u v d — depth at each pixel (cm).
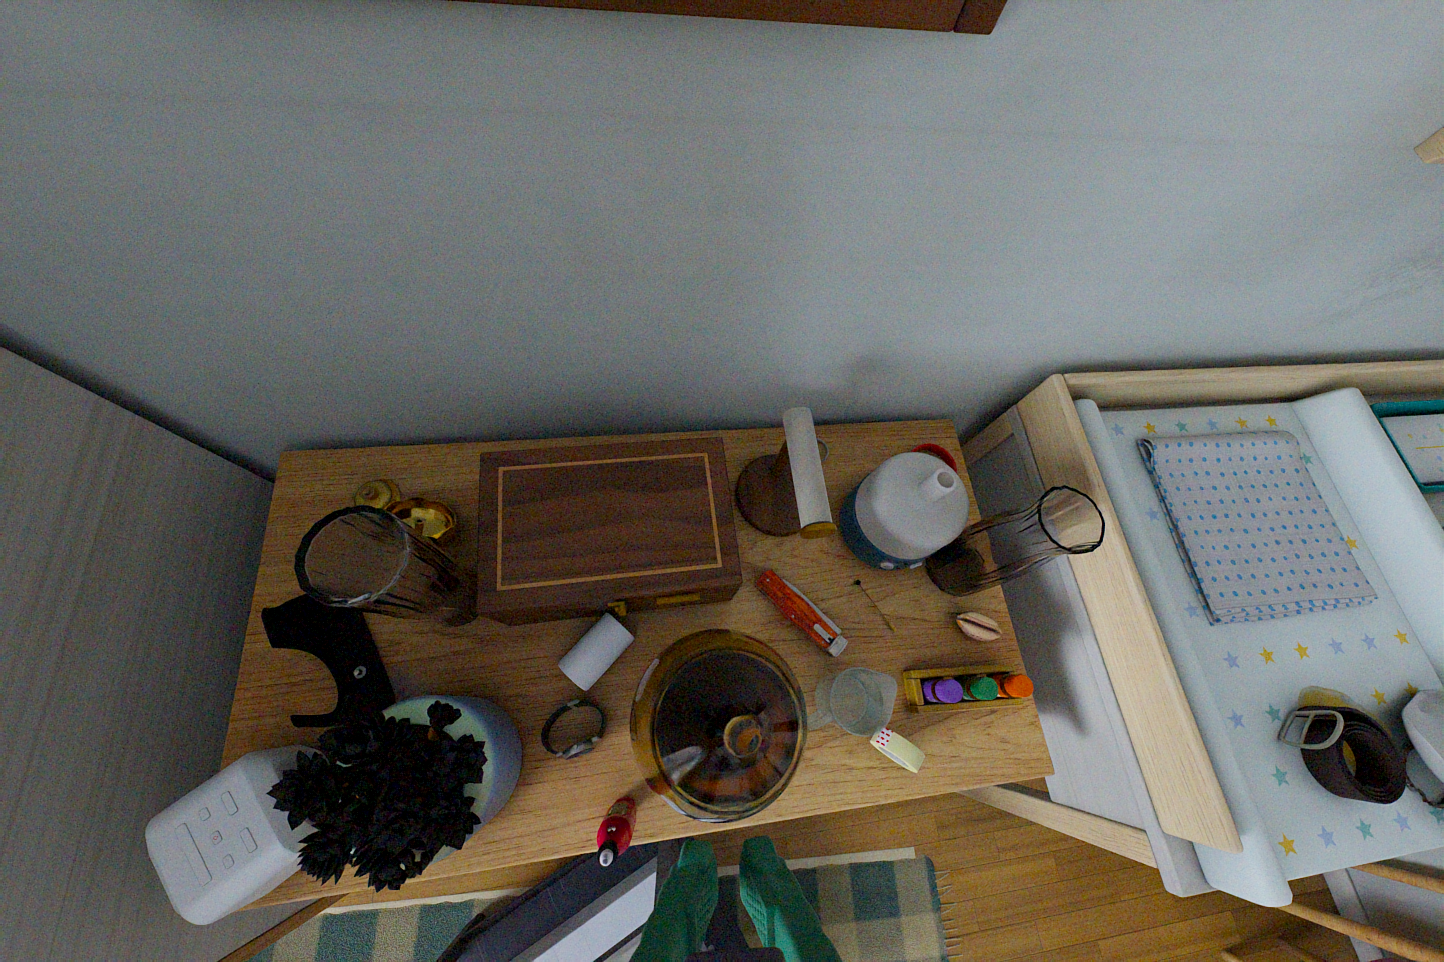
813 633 57.9
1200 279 52.5
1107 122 35.1
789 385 62.8
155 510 51.4
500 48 27.2
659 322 49.2
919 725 57.7
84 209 32.7
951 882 128.7
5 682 38.8
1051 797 68.8
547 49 27.5
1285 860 51.4
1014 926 127.0
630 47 27.8
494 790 43.3
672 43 27.8
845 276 46.2
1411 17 30.9
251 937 59.0
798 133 33.3
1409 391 78.0
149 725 49.3
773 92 30.8
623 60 28.3
